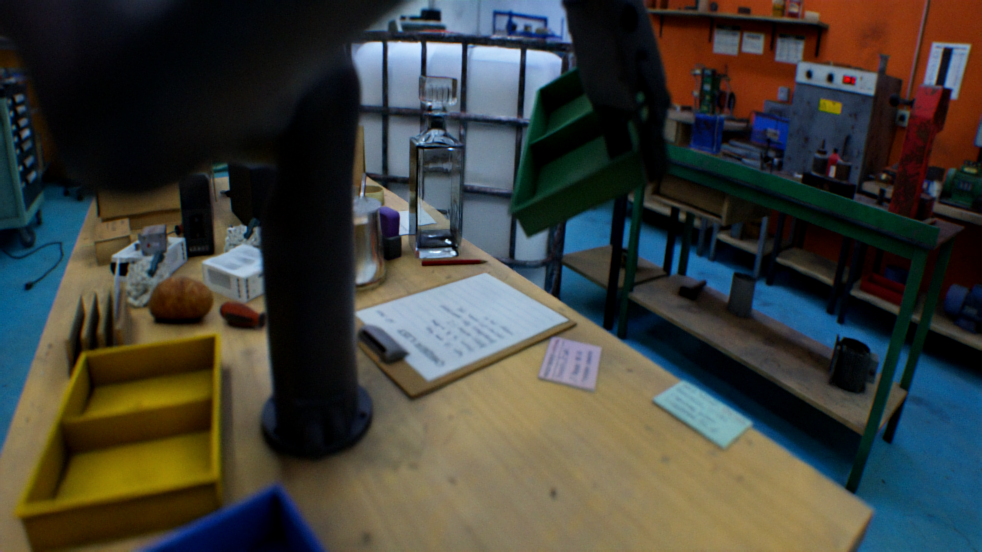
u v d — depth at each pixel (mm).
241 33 153
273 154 447
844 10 3336
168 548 346
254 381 613
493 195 1941
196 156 178
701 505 476
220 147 188
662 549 431
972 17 2700
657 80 477
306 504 455
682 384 658
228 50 153
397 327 744
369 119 2014
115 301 608
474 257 1017
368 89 1982
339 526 437
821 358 2193
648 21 475
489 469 514
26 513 345
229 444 512
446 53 1920
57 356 613
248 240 935
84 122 138
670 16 4680
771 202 1980
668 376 679
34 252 3386
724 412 606
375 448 529
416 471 505
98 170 150
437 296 841
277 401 520
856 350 1990
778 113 3900
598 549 431
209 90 158
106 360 558
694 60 4534
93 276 839
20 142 3390
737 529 449
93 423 462
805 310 3282
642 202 2595
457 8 7732
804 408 2282
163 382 584
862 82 2825
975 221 2370
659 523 457
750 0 3966
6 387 2001
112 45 133
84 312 674
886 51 3138
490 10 8051
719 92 3919
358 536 430
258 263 824
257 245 934
